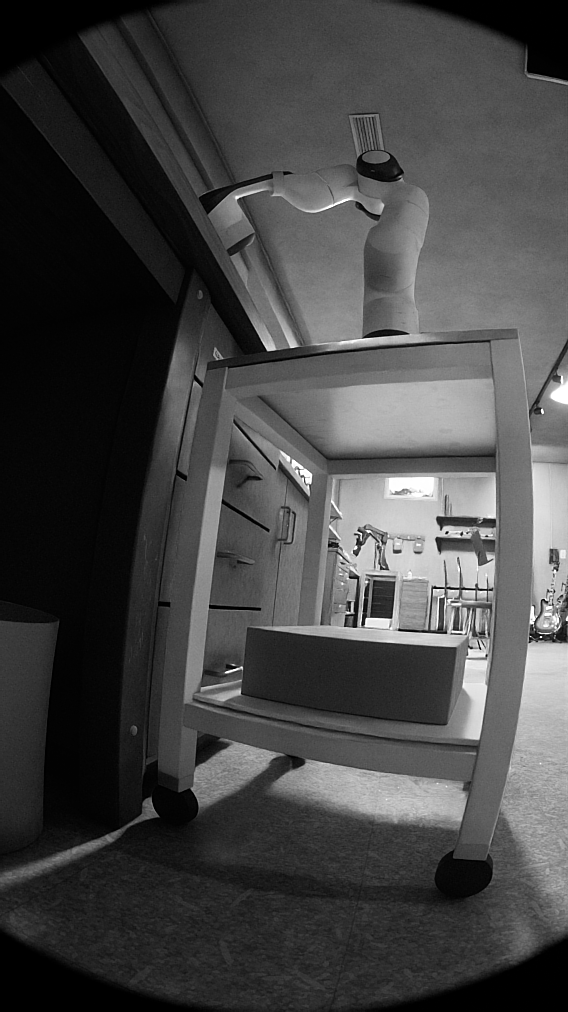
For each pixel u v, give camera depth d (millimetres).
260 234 2664
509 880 377
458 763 411
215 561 831
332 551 3669
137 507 578
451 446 881
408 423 800
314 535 1021
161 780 548
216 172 1981
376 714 530
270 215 2479
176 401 651
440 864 387
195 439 653
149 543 599
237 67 1387
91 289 719
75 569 662
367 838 543
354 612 5633
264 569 1126
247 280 2810
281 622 1768
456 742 434
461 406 702
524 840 481
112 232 480
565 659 3055
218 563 845
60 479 709
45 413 755
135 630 565
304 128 1775
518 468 461
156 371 623
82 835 439
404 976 226
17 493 729
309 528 1030
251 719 524
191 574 602
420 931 300
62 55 251
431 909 342
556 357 3515
